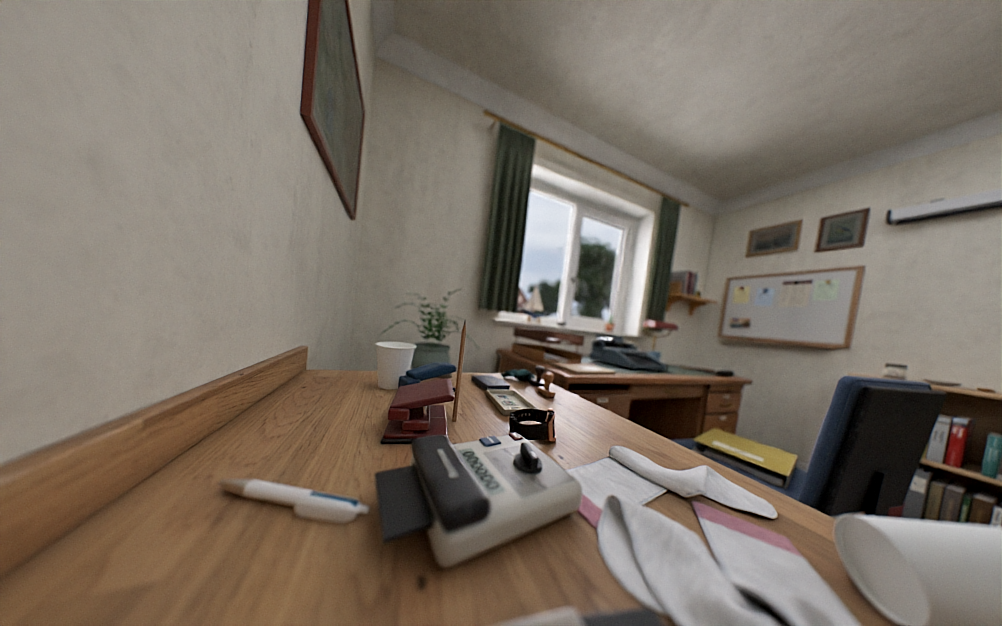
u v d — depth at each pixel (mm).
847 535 199
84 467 168
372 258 1332
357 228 1227
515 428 376
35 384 156
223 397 306
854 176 1697
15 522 138
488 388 590
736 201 2250
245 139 331
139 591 137
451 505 165
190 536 170
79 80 162
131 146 196
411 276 1415
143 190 209
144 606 131
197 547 164
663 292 2093
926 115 1320
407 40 1233
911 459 741
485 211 1547
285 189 455
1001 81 1130
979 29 968
